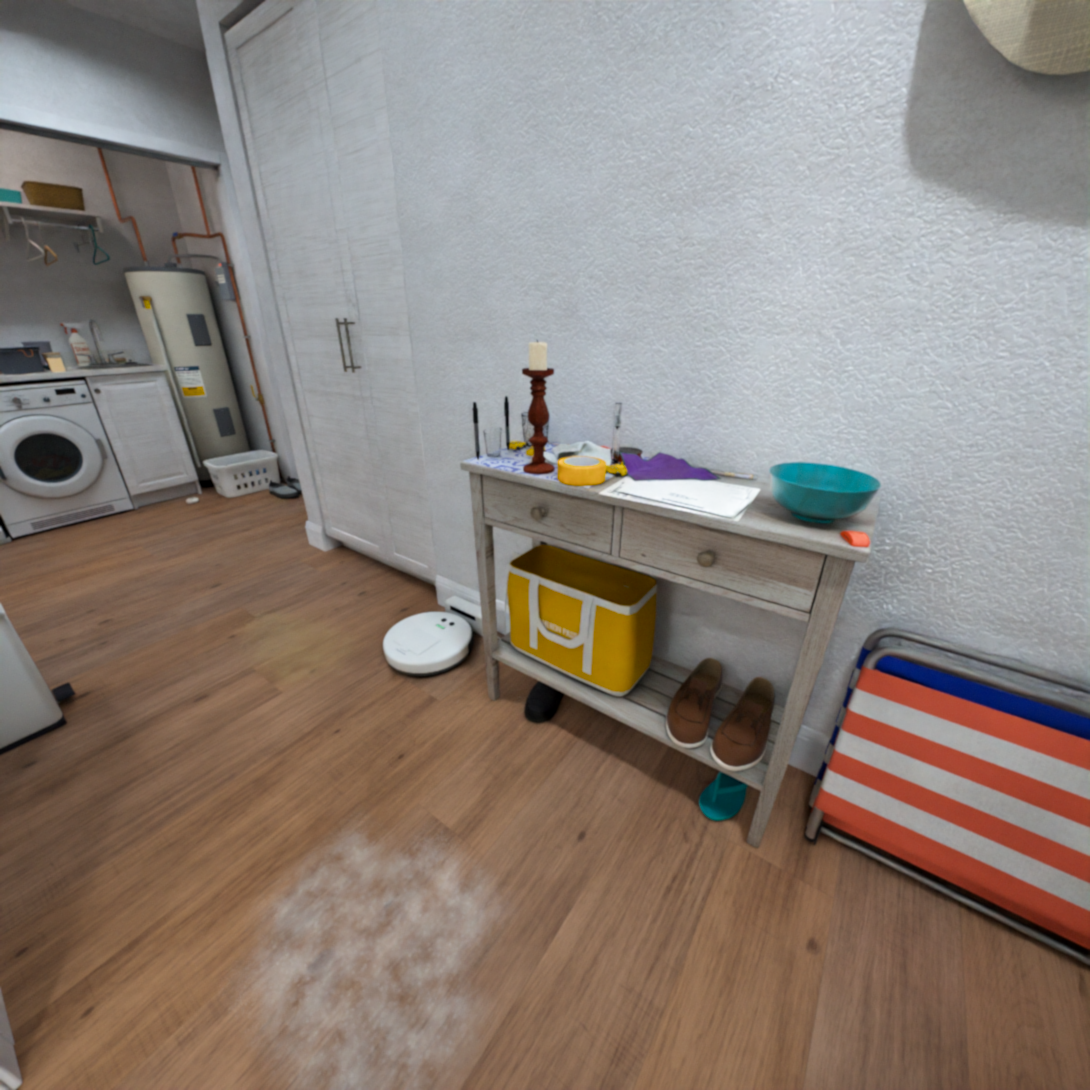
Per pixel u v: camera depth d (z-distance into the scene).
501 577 1.767
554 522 1.099
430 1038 0.788
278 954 0.895
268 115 1.663
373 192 1.501
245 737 1.381
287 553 2.510
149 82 2.404
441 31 1.165
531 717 1.431
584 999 0.838
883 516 0.976
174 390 3.234
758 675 1.277
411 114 1.301
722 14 0.842
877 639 1.021
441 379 1.592
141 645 1.777
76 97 2.211
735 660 1.303
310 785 1.238
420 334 1.577
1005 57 0.622
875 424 0.929
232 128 1.786
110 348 3.223
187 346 3.188
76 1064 0.743
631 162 1.021
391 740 1.377
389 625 1.909
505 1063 0.760
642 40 0.928
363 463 2.073
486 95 1.157
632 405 1.221
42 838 1.091
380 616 1.967
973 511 0.884
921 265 0.808
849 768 1.021
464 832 1.125
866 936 0.922
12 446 2.526
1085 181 0.668
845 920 0.949
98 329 2.932
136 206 3.141
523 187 1.186
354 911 0.966
